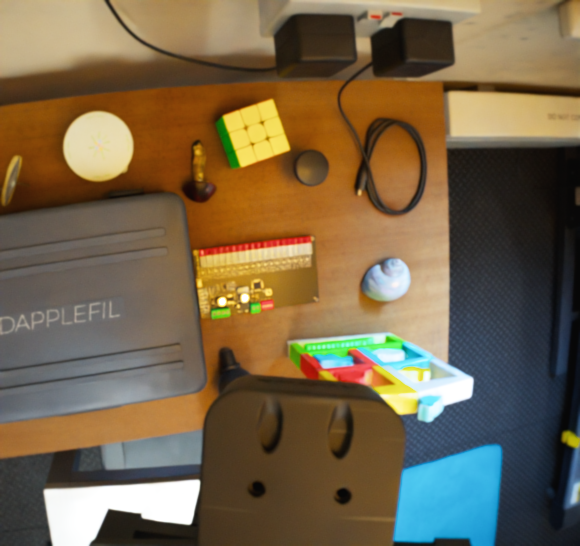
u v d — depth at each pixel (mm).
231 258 576
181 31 458
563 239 1666
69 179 528
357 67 687
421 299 654
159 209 463
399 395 451
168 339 492
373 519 112
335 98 570
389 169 604
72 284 460
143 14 396
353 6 305
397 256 632
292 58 329
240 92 546
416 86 587
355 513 112
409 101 590
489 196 1602
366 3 301
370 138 586
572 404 1798
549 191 1653
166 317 487
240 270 588
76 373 480
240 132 502
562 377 1858
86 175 472
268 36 367
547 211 1669
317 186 590
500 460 1833
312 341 621
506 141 996
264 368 627
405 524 1831
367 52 598
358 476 112
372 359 549
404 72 372
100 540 176
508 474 1907
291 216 591
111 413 597
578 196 1560
